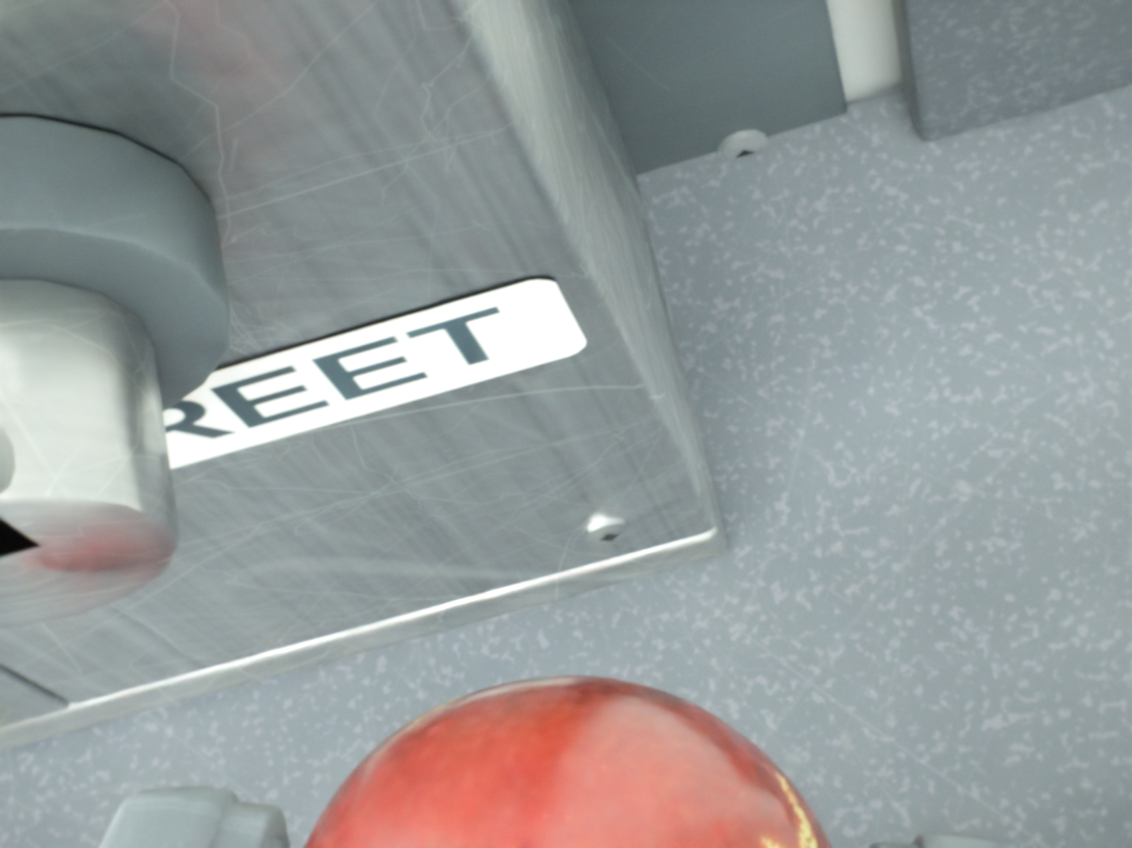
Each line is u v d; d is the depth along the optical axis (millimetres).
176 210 195
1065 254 342
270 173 204
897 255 349
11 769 350
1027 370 337
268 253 218
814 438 340
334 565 302
